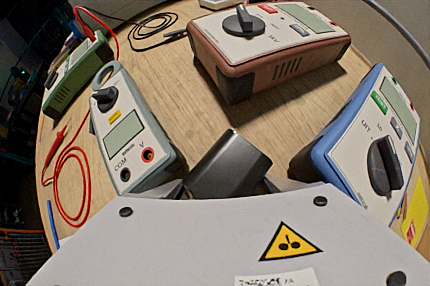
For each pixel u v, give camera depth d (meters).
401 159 0.069
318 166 0.083
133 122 0.122
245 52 0.111
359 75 0.166
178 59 0.190
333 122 0.102
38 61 0.787
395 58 0.119
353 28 0.168
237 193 0.100
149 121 0.121
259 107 0.156
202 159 0.114
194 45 0.154
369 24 0.130
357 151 0.078
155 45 0.204
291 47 0.112
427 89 0.074
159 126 0.129
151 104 0.168
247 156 0.108
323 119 0.147
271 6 0.142
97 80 0.169
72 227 0.120
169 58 0.193
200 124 0.155
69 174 0.147
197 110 0.160
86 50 0.164
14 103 0.498
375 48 0.150
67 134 0.171
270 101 0.158
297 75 0.153
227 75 0.111
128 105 0.130
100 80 0.176
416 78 0.091
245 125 0.151
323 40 0.117
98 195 0.136
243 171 0.104
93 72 0.196
